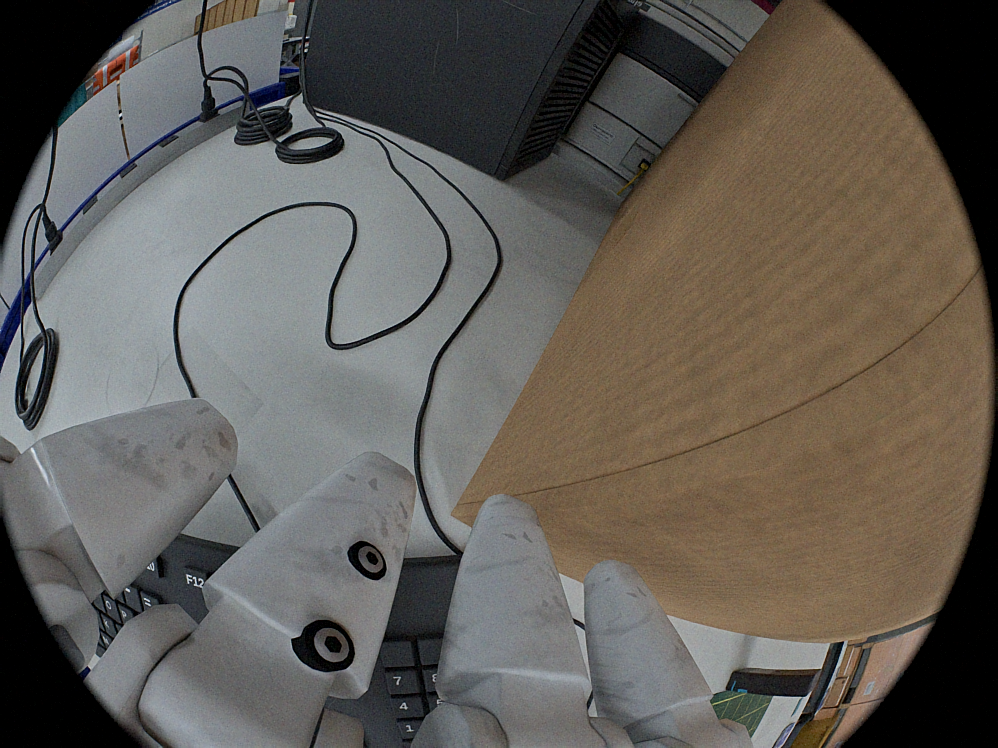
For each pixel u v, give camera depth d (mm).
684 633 173
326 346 182
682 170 142
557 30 150
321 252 208
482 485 145
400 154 295
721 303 50
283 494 139
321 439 160
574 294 274
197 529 108
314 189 233
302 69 239
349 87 266
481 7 145
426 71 229
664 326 71
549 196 347
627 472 51
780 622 86
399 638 110
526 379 221
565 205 350
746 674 141
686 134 199
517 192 326
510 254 271
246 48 182
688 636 172
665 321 72
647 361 70
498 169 310
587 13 123
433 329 213
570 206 353
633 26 224
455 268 242
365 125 310
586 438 77
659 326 74
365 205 242
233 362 155
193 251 166
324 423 164
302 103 309
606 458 61
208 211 184
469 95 243
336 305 195
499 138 277
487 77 219
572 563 119
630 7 133
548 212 327
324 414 166
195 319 152
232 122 237
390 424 177
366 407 176
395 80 247
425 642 111
